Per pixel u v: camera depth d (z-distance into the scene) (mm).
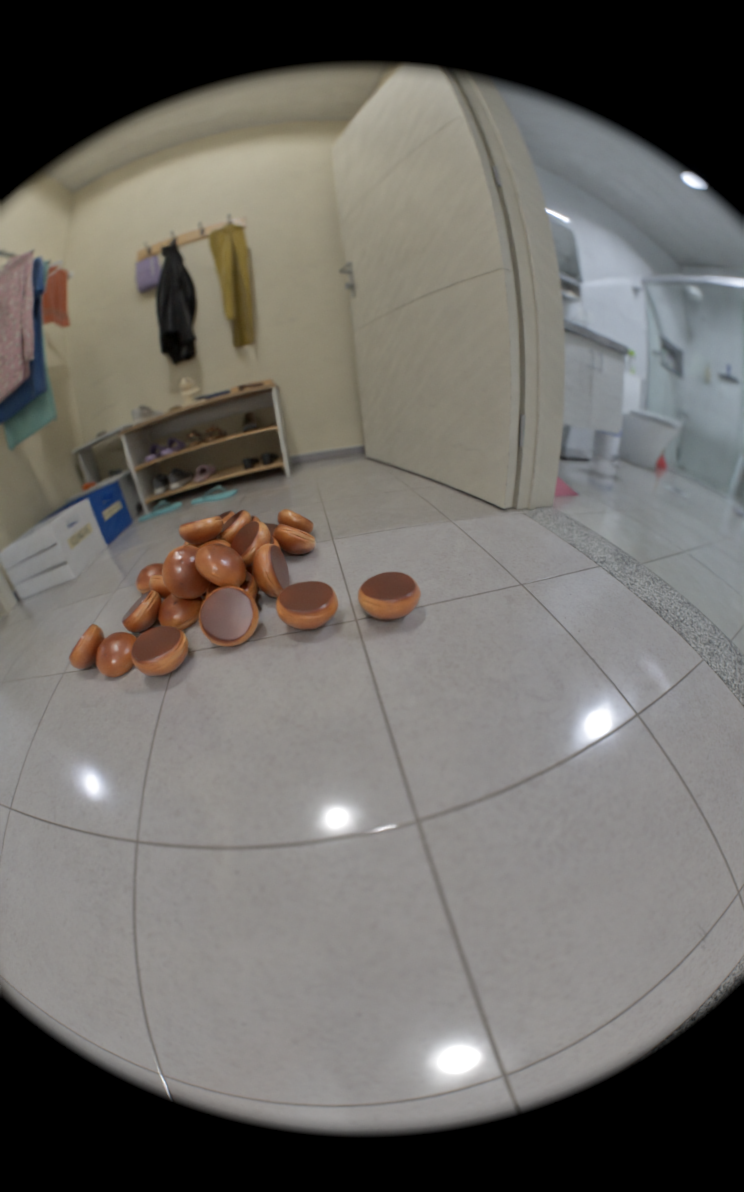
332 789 275
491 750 291
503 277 417
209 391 1288
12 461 649
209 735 331
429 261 556
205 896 172
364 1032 64
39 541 663
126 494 1198
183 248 690
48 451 890
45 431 836
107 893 142
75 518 883
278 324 1155
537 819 217
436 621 470
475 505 862
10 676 403
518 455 741
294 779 286
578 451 1819
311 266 967
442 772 279
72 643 496
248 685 397
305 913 170
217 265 802
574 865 167
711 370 1111
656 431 1314
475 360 657
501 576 552
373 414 1309
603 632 401
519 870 181
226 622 441
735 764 154
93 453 1217
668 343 1265
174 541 885
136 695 383
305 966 125
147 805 245
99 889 142
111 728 330
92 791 244
